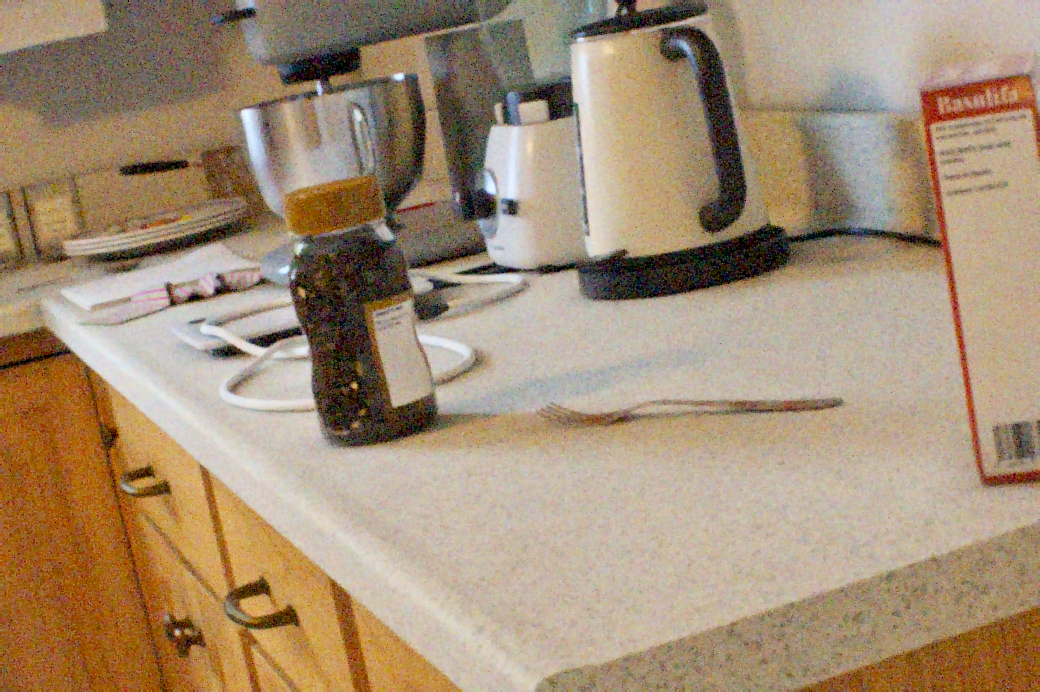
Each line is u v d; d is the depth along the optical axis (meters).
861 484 1.000
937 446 1.039
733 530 0.967
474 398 1.389
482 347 1.573
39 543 2.584
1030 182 0.913
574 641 0.855
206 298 2.186
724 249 1.645
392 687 1.199
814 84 1.830
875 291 1.483
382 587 1.027
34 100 3.093
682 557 0.941
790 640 0.850
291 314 1.813
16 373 2.548
